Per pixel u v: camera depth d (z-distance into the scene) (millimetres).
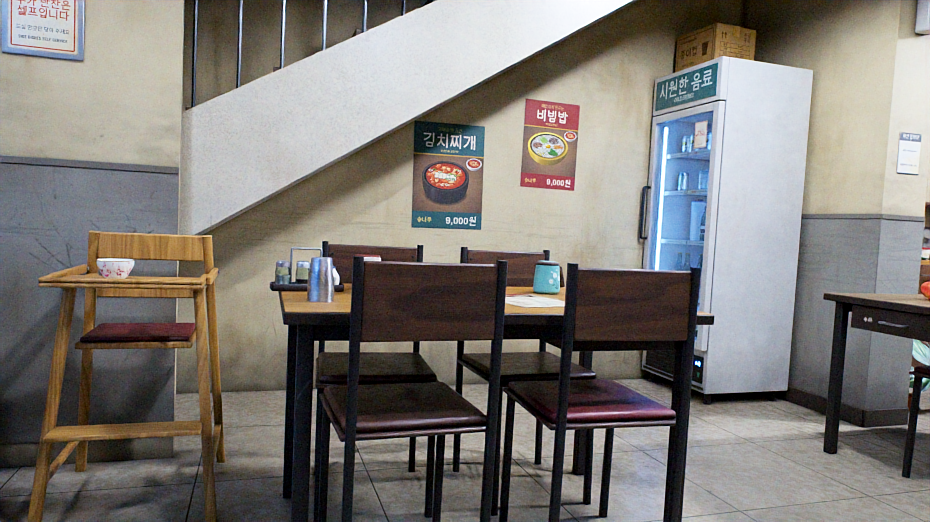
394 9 3495
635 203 4049
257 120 2476
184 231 2424
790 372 3750
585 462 2199
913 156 3268
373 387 1832
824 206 3561
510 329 1696
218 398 2351
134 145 2314
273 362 3433
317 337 1547
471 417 1599
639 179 4045
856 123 3384
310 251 3451
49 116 2226
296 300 1687
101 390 2336
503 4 2748
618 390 1937
